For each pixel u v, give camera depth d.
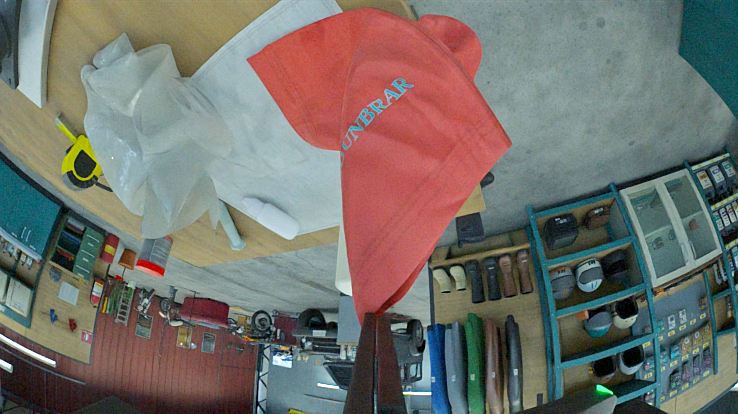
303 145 0.270
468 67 0.149
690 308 0.842
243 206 0.381
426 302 4.738
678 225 0.972
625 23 0.531
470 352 1.359
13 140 0.180
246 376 11.161
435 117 0.123
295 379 10.602
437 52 0.125
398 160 0.117
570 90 0.911
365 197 0.115
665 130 0.909
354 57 0.141
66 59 0.123
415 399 7.938
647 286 0.999
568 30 0.671
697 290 0.847
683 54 0.443
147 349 7.176
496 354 1.311
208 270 3.634
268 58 0.178
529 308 1.755
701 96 0.570
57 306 1.769
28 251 1.321
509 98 1.019
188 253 0.606
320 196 0.352
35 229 1.478
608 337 1.265
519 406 1.119
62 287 1.914
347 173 0.122
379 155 0.118
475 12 0.710
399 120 0.120
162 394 6.832
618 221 1.478
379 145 0.119
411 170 0.118
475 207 0.365
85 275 2.160
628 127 0.994
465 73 0.128
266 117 0.236
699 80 0.503
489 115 0.131
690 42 0.349
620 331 1.223
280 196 0.354
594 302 1.200
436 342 1.535
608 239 1.608
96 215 2.244
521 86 0.953
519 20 0.699
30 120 0.165
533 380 1.441
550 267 1.521
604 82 0.816
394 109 0.121
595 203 1.489
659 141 1.000
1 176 0.950
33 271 1.519
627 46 0.615
